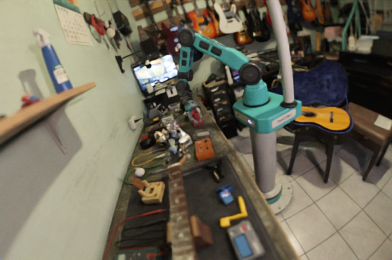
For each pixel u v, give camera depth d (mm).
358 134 785
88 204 433
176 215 350
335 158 1113
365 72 821
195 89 2261
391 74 599
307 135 963
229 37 2010
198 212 448
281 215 949
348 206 707
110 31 954
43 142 337
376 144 620
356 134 806
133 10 1665
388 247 294
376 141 611
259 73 647
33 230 198
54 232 253
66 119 471
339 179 926
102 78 859
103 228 444
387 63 640
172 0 1549
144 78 1657
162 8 1702
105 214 493
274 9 432
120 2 1577
